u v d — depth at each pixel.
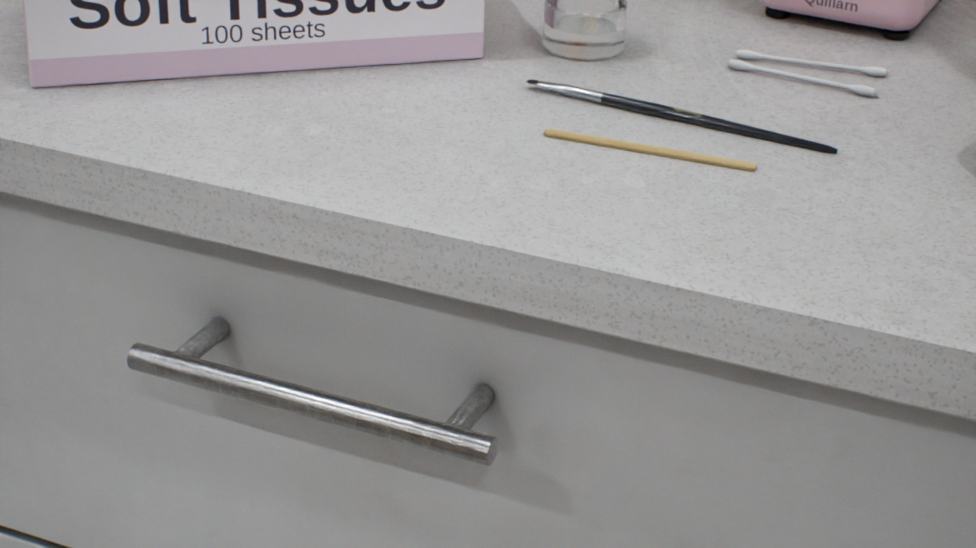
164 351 0.695
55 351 0.775
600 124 0.733
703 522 0.665
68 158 0.695
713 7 0.884
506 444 0.690
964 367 0.569
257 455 0.750
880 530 0.633
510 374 0.674
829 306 0.588
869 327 0.578
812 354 0.591
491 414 0.686
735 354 0.604
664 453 0.659
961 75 0.801
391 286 0.680
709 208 0.658
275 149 0.698
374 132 0.718
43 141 0.699
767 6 0.867
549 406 0.672
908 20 0.832
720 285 0.600
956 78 0.798
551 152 0.704
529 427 0.681
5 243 0.759
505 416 0.684
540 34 0.838
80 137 0.704
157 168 0.679
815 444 0.629
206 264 0.715
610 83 0.779
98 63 0.754
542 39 0.831
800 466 0.636
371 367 0.702
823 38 0.844
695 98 0.764
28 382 0.792
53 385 0.786
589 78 0.784
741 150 0.711
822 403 0.620
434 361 0.687
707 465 0.653
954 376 0.572
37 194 0.711
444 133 0.719
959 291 0.601
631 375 0.650
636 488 0.672
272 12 0.765
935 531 0.624
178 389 0.753
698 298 0.600
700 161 0.697
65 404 0.788
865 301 0.592
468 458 0.644
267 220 0.666
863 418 0.616
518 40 0.829
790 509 0.646
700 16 0.870
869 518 0.633
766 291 0.596
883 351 0.579
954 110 0.760
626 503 0.677
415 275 0.647
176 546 0.798
